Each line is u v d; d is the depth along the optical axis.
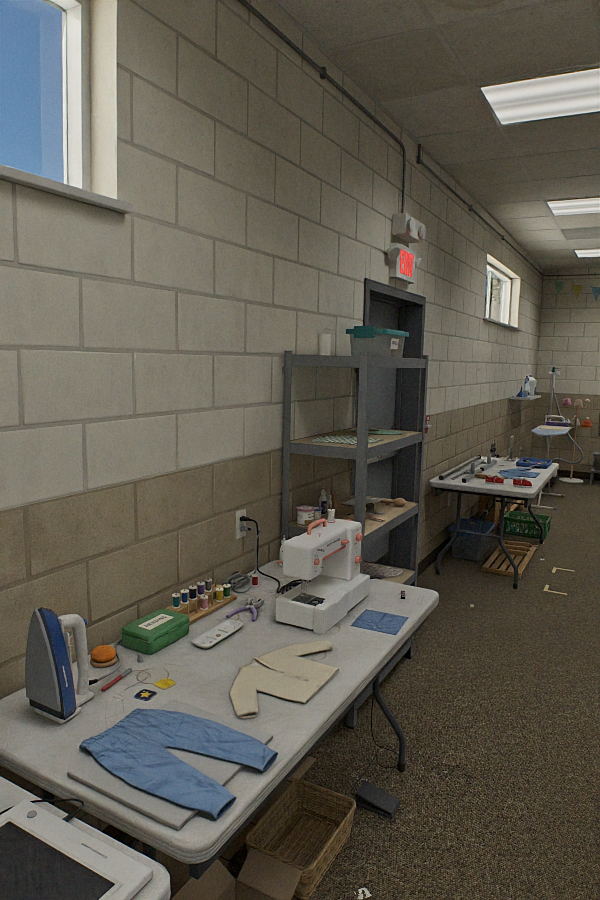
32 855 1.031
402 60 2.802
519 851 2.023
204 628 2.006
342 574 2.237
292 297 2.704
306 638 1.952
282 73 2.472
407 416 4.361
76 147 1.785
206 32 2.045
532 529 5.790
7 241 1.486
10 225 1.488
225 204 2.229
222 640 1.923
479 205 5.384
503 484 4.531
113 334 1.817
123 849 1.081
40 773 1.283
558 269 8.756
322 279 2.934
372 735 2.636
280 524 2.791
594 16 2.363
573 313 8.728
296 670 1.729
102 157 1.786
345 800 2.099
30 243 1.542
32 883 0.973
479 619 3.923
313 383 2.946
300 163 2.664
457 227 4.837
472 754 2.547
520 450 8.325
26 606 1.629
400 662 3.339
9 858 1.022
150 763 1.296
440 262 4.527
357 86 3.079
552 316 8.867
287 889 1.688
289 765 1.364
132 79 1.784
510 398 7.336
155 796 1.204
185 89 1.985
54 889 0.964
